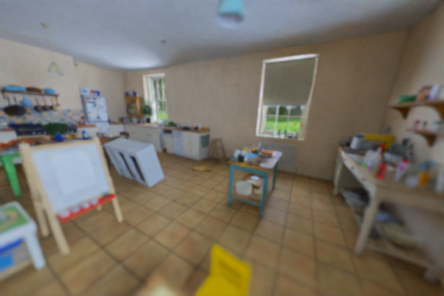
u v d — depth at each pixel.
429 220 1.611
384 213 2.053
